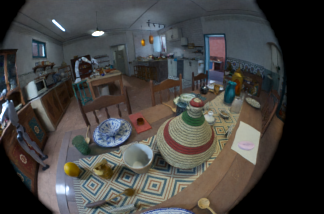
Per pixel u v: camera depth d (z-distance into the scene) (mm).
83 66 4268
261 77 854
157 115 620
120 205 133
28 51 874
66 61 3732
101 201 126
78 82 2155
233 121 381
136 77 5210
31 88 934
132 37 4878
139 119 570
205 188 137
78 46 3777
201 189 141
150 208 122
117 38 4531
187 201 116
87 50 4083
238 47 1527
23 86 784
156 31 5279
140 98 2599
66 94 2571
